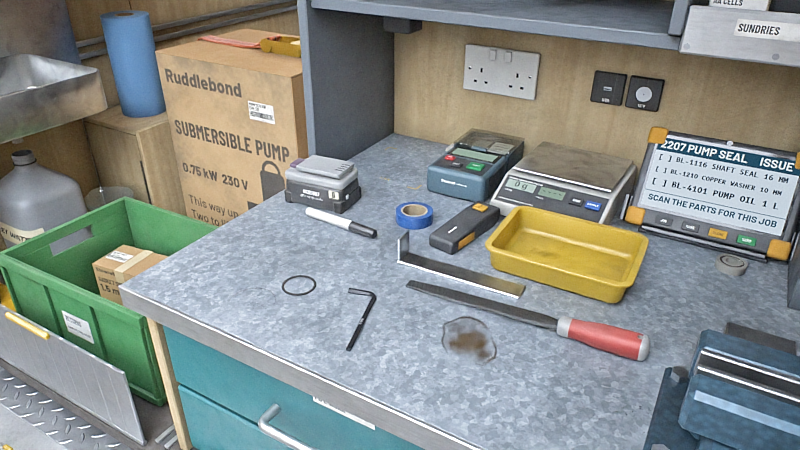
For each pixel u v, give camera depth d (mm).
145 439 1011
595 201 918
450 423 599
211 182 1461
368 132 1211
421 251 882
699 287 806
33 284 1122
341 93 1093
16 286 1162
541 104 1106
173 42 1725
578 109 1074
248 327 727
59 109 1179
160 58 1361
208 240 905
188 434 978
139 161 1493
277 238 912
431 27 1152
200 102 1356
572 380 652
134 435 999
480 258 866
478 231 908
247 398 816
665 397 610
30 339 1055
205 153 1425
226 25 1881
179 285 803
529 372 663
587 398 629
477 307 754
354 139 1172
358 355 685
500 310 743
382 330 724
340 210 975
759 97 922
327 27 1008
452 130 1227
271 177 1343
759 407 451
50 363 1055
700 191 892
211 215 1519
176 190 1594
